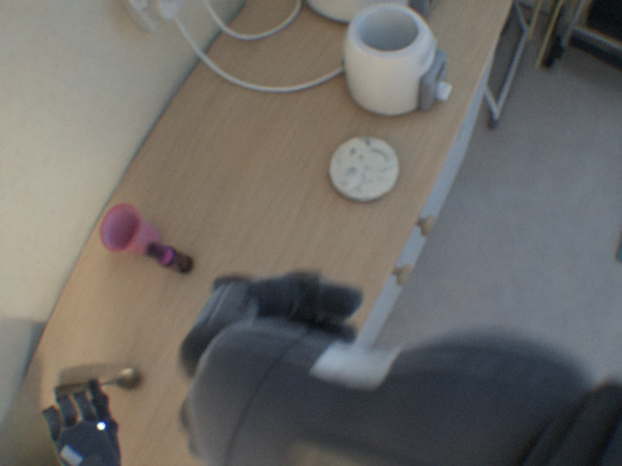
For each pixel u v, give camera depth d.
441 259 1.400
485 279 1.355
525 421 0.065
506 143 1.462
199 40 0.720
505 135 1.471
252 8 0.736
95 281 0.641
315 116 0.645
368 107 0.613
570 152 1.407
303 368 0.092
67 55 0.488
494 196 1.421
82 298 0.638
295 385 0.090
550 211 1.368
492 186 1.432
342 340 0.167
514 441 0.065
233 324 0.124
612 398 0.060
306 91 0.660
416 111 0.617
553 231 1.349
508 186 1.421
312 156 0.627
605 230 1.309
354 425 0.081
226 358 0.101
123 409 0.577
